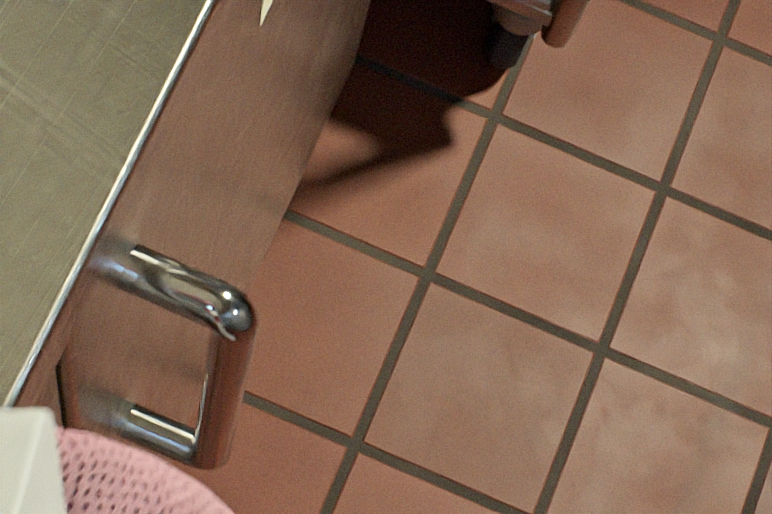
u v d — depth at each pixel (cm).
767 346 155.7
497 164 157.9
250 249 120.0
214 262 101.0
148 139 56.7
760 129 162.3
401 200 155.7
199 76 67.5
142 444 92.1
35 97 56.3
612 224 157.5
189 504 22.0
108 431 86.1
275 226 132.4
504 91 160.4
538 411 151.2
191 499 22.2
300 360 150.0
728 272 157.4
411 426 149.4
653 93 162.0
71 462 17.7
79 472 18.0
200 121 72.6
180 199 76.6
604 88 161.6
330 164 155.9
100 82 56.7
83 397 73.2
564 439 150.8
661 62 163.1
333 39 114.7
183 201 77.7
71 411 73.2
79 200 55.4
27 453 13.3
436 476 148.4
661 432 152.0
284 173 121.0
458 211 156.1
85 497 18.5
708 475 151.3
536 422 150.9
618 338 154.2
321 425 148.6
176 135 68.1
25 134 55.9
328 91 127.9
